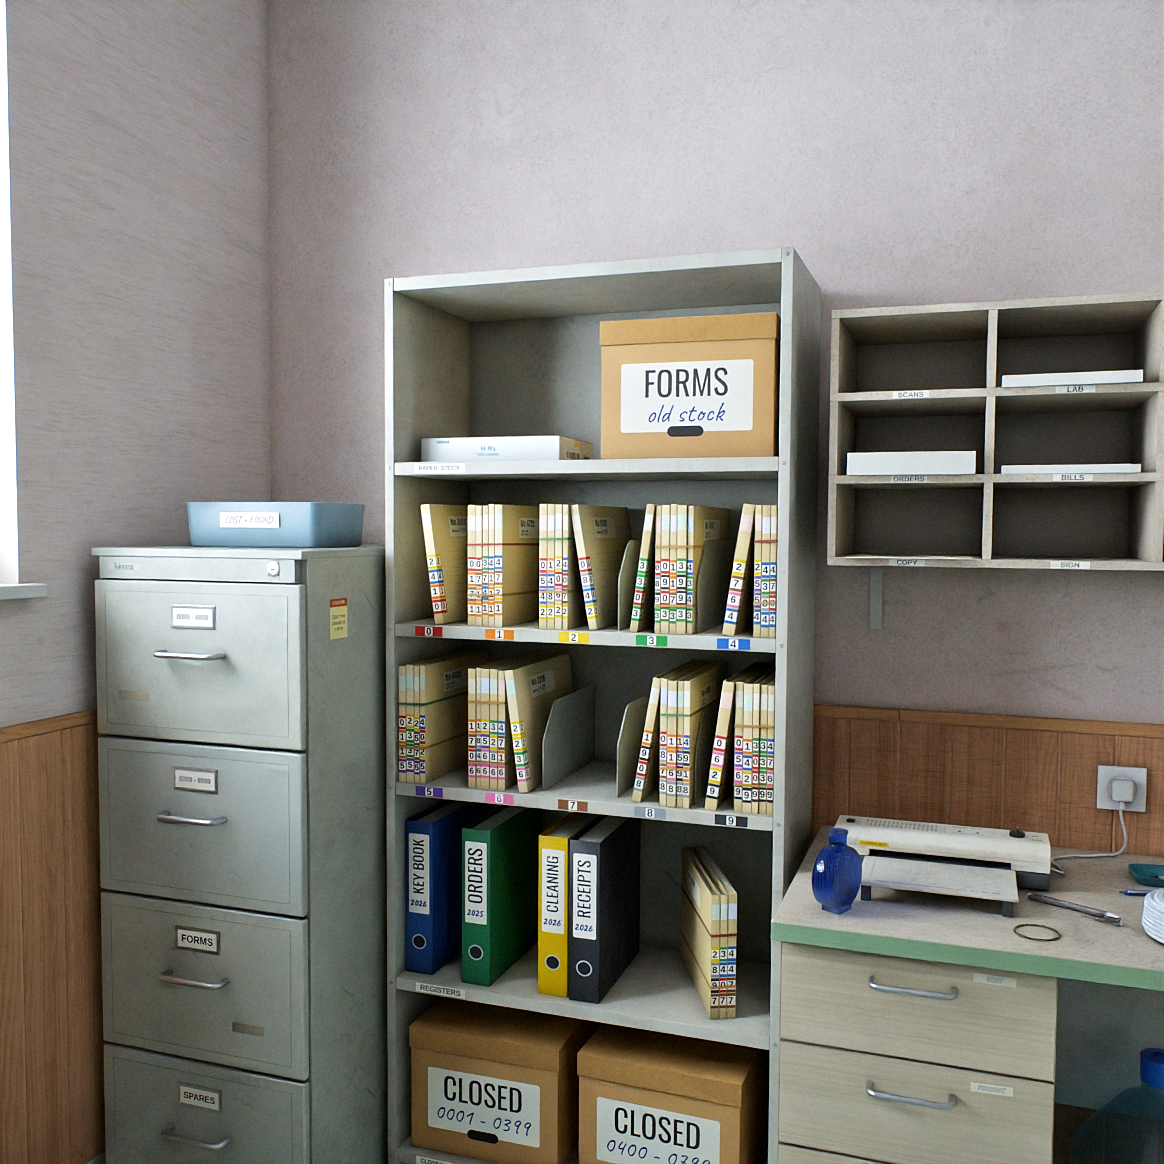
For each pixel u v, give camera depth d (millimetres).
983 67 2135
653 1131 2102
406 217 2565
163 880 2106
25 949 2036
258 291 2658
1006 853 1892
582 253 2426
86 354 2152
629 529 2369
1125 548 2086
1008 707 2179
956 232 2167
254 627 2007
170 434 2381
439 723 2262
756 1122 2173
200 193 2453
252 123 2621
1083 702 2133
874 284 2223
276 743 2004
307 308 2665
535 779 2180
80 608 2153
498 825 2223
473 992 2190
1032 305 1828
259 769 2019
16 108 1983
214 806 2057
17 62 1983
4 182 1976
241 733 2030
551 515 2090
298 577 1987
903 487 2123
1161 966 1564
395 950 2243
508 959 2287
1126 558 1990
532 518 2271
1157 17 2032
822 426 2272
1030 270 2125
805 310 2052
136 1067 2151
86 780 2167
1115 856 2088
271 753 2009
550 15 2423
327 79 2616
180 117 2387
